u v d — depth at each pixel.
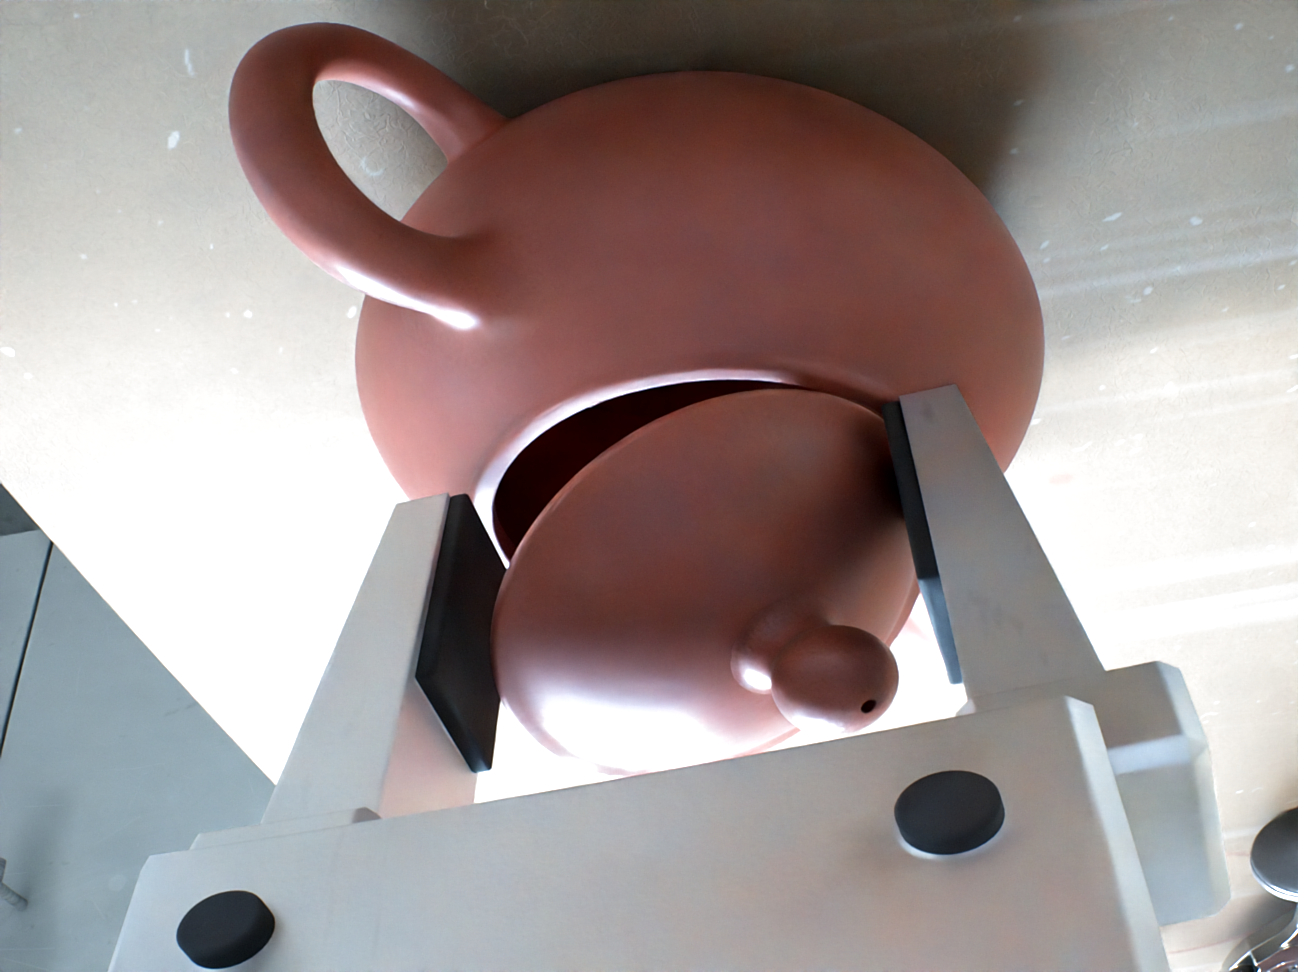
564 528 0.161
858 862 0.096
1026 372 0.192
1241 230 0.223
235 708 0.306
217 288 0.224
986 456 0.159
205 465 0.252
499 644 0.165
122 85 0.197
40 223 0.213
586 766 0.178
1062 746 0.100
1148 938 0.087
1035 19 0.195
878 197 0.177
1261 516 0.273
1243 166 0.214
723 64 0.199
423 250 0.166
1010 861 0.093
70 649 1.291
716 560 0.162
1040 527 0.273
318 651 0.293
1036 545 0.145
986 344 0.184
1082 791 0.096
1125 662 0.306
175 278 0.222
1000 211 0.219
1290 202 0.219
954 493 0.155
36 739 1.232
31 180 0.208
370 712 0.150
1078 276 0.229
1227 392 0.249
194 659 0.293
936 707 0.315
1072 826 0.094
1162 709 0.120
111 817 1.165
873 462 0.174
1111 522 0.273
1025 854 0.093
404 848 0.108
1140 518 0.272
